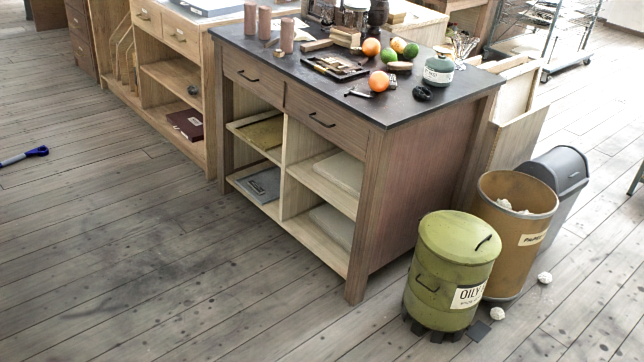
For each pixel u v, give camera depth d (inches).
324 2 97.31
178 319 81.57
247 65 87.48
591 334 86.70
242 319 82.75
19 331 76.87
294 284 90.21
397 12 103.47
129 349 76.12
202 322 81.52
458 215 80.36
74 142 121.88
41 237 94.08
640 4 241.46
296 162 91.14
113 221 99.68
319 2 98.46
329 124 76.32
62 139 122.51
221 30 91.27
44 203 102.23
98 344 76.32
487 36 197.42
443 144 84.27
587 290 95.59
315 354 78.46
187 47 100.66
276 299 86.95
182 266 91.33
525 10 188.88
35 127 125.95
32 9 174.68
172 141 124.91
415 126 75.53
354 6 89.35
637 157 141.79
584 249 105.73
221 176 107.84
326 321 83.99
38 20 177.55
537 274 98.08
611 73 198.14
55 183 108.00
